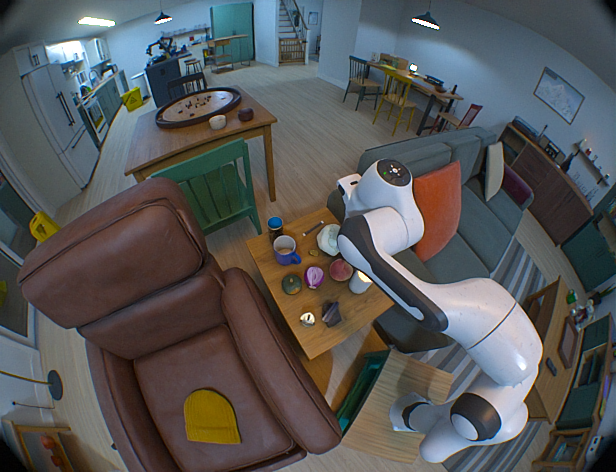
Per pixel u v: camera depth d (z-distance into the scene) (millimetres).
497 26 1261
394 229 347
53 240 274
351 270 720
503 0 661
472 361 979
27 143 734
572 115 987
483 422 137
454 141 992
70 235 286
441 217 825
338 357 1054
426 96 3195
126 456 218
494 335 180
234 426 477
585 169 1079
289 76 4043
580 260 1264
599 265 916
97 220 319
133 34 2910
